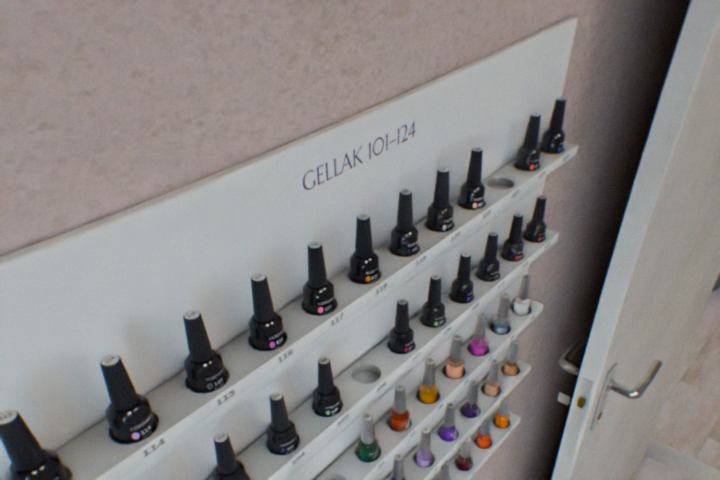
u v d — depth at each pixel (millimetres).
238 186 503
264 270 565
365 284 631
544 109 887
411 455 993
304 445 646
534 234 959
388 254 676
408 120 647
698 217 1309
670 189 1027
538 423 1644
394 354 759
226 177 491
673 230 1177
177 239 477
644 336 1410
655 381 1856
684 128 934
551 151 878
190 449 584
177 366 529
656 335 1531
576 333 1576
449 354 974
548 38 813
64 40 379
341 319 602
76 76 391
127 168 437
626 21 1014
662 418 2631
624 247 1055
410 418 868
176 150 461
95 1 384
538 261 1154
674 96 904
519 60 777
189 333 483
